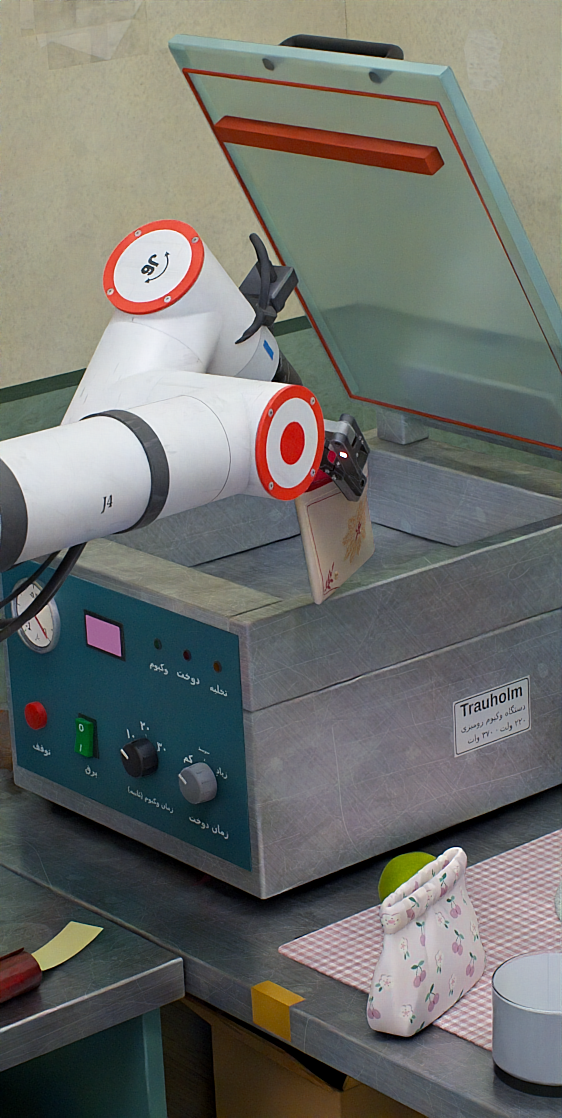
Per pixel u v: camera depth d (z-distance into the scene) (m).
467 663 2.491
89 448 1.870
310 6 2.967
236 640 2.338
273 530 2.770
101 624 2.484
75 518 1.849
